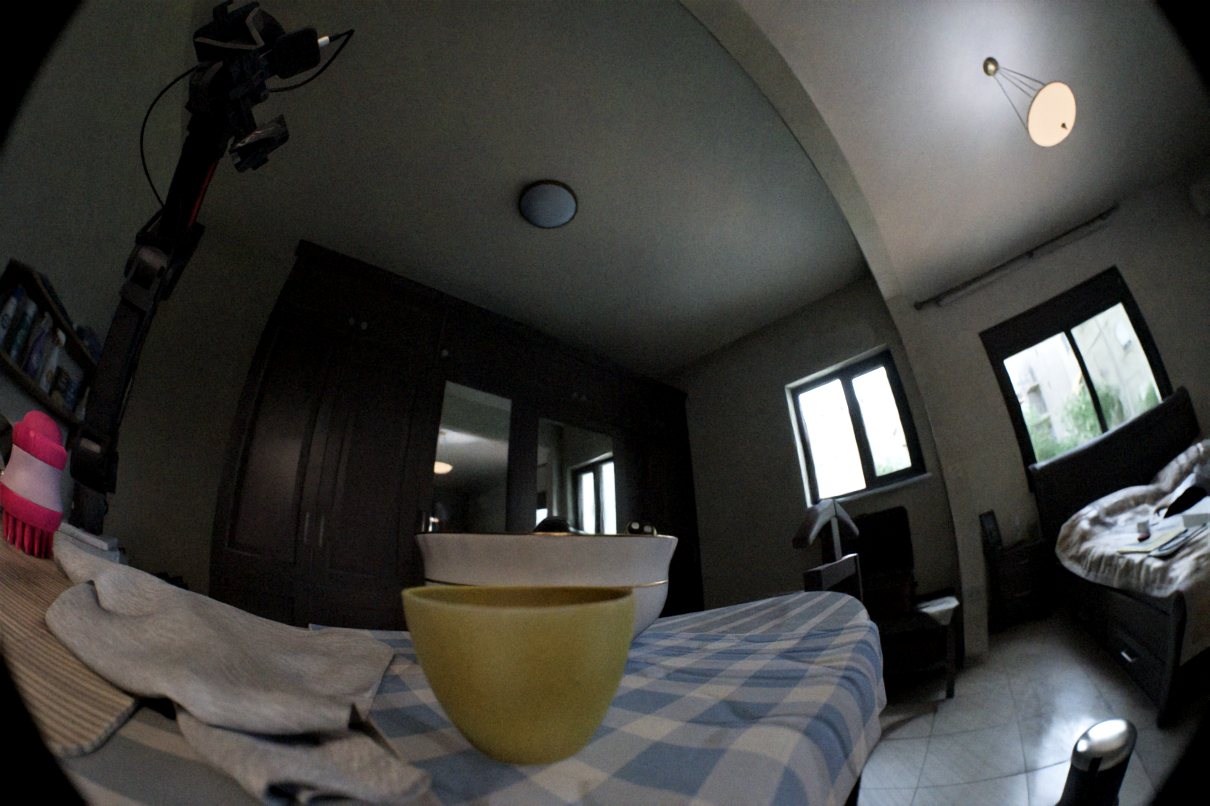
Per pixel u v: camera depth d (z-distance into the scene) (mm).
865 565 2001
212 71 108
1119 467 1009
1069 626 841
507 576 212
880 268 1940
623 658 126
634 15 1044
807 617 352
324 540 1305
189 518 1134
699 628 396
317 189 1566
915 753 725
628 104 1452
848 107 1340
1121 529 686
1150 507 545
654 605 252
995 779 337
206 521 1215
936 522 1767
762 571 2600
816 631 277
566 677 103
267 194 1461
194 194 226
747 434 3046
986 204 1656
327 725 72
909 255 2262
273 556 1109
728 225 2165
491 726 95
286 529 1193
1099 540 800
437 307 2130
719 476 3143
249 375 1242
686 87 1365
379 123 1333
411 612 110
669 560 285
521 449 2237
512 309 2841
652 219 2127
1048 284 1746
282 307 1434
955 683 1097
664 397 3419
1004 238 1881
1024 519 1688
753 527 2773
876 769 741
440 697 103
